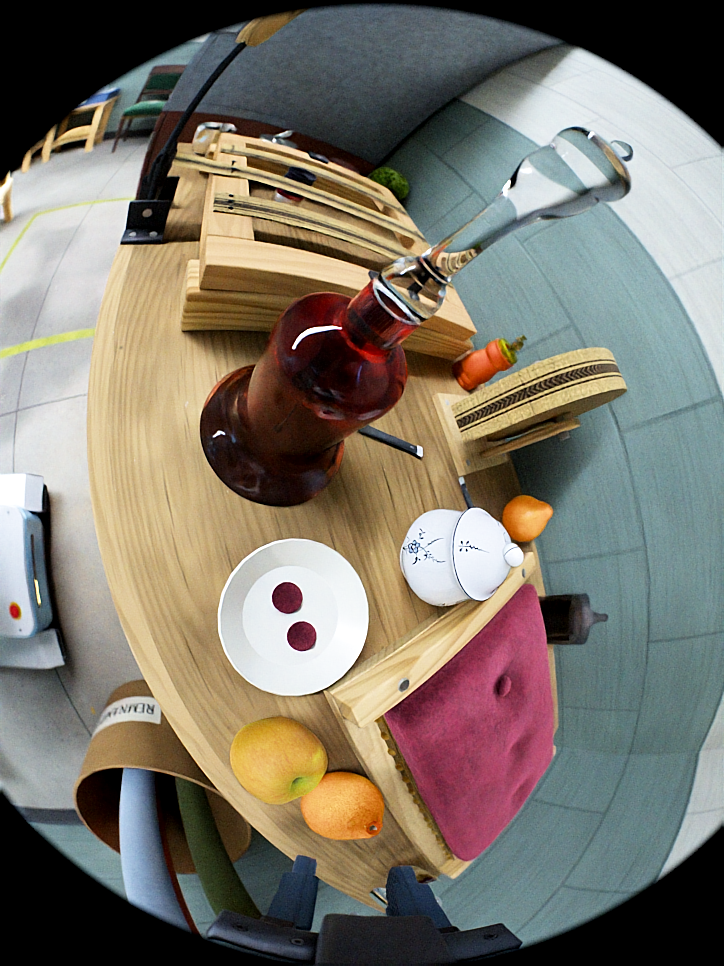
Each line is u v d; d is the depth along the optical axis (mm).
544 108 169
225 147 176
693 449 272
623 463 374
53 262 471
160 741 333
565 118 160
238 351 239
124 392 168
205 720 148
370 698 184
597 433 401
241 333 244
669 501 317
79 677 444
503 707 255
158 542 169
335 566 234
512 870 167
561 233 331
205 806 294
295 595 210
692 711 226
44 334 511
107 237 659
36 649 315
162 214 171
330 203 274
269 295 214
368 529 283
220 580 190
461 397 429
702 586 266
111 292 159
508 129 266
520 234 389
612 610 408
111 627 579
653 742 280
